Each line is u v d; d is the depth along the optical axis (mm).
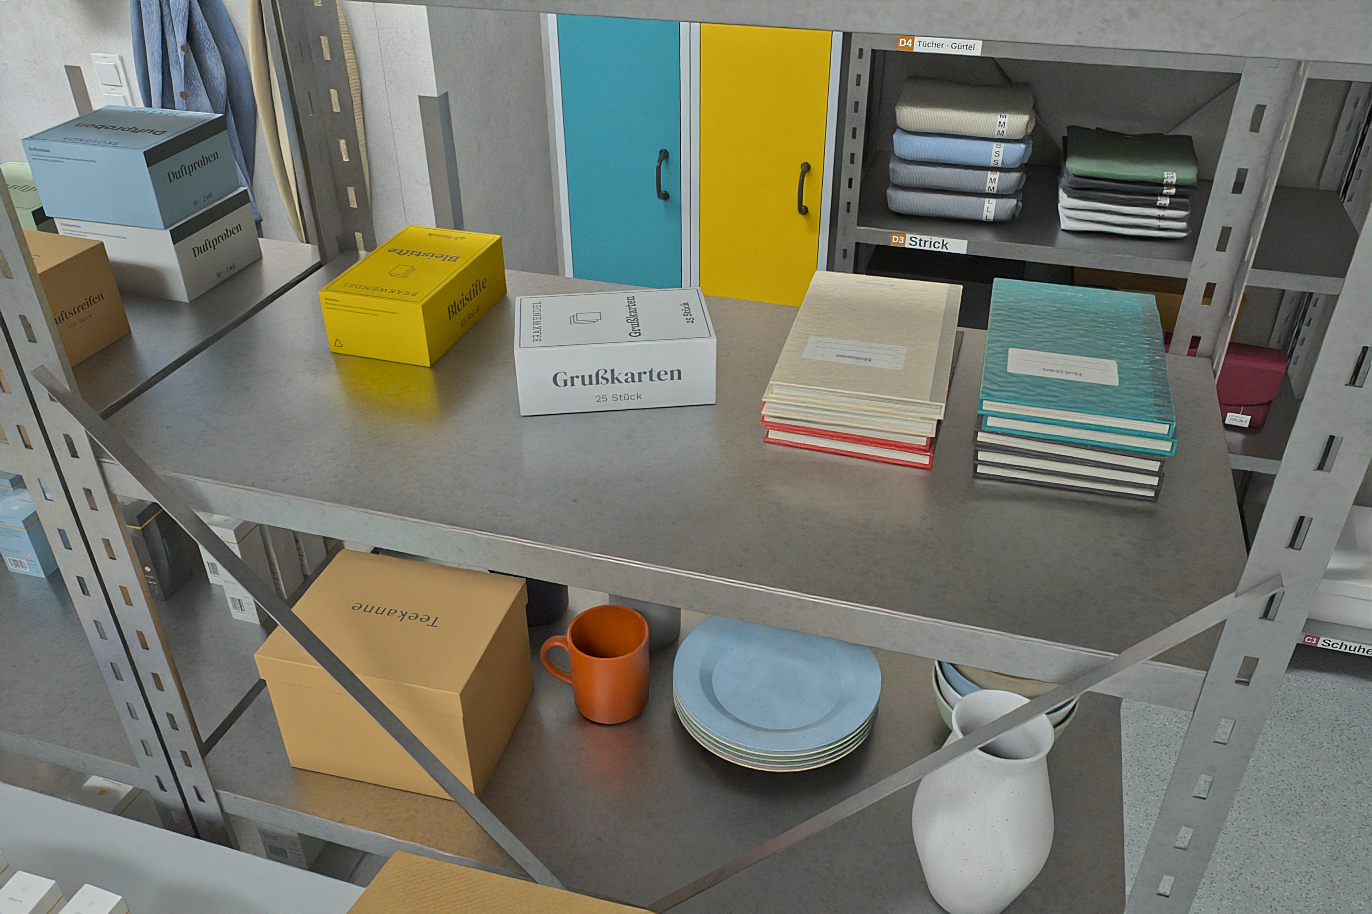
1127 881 2065
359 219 1166
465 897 858
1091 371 811
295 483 820
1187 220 2256
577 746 1100
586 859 990
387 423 890
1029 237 2186
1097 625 685
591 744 1102
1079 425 772
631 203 2386
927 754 1089
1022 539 758
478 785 1038
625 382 891
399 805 1041
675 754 1090
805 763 1044
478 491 810
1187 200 2117
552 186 2970
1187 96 2397
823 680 1128
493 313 1056
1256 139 872
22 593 1300
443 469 834
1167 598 706
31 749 1125
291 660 990
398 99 2351
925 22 509
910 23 511
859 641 719
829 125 2170
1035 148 2548
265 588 870
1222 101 2382
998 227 2230
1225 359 2269
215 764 1083
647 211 2385
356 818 1028
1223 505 790
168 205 1038
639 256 2448
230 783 1063
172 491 844
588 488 812
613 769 1075
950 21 506
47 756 1122
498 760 1083
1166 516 779
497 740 1073
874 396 814
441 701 966
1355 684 2484
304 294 1094
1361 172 2362
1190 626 630
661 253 2428
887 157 2596
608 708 1108
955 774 862
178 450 858
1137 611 696
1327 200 2346
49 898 884
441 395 927
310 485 817
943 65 2513
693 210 2351
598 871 979
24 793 1130
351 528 807
